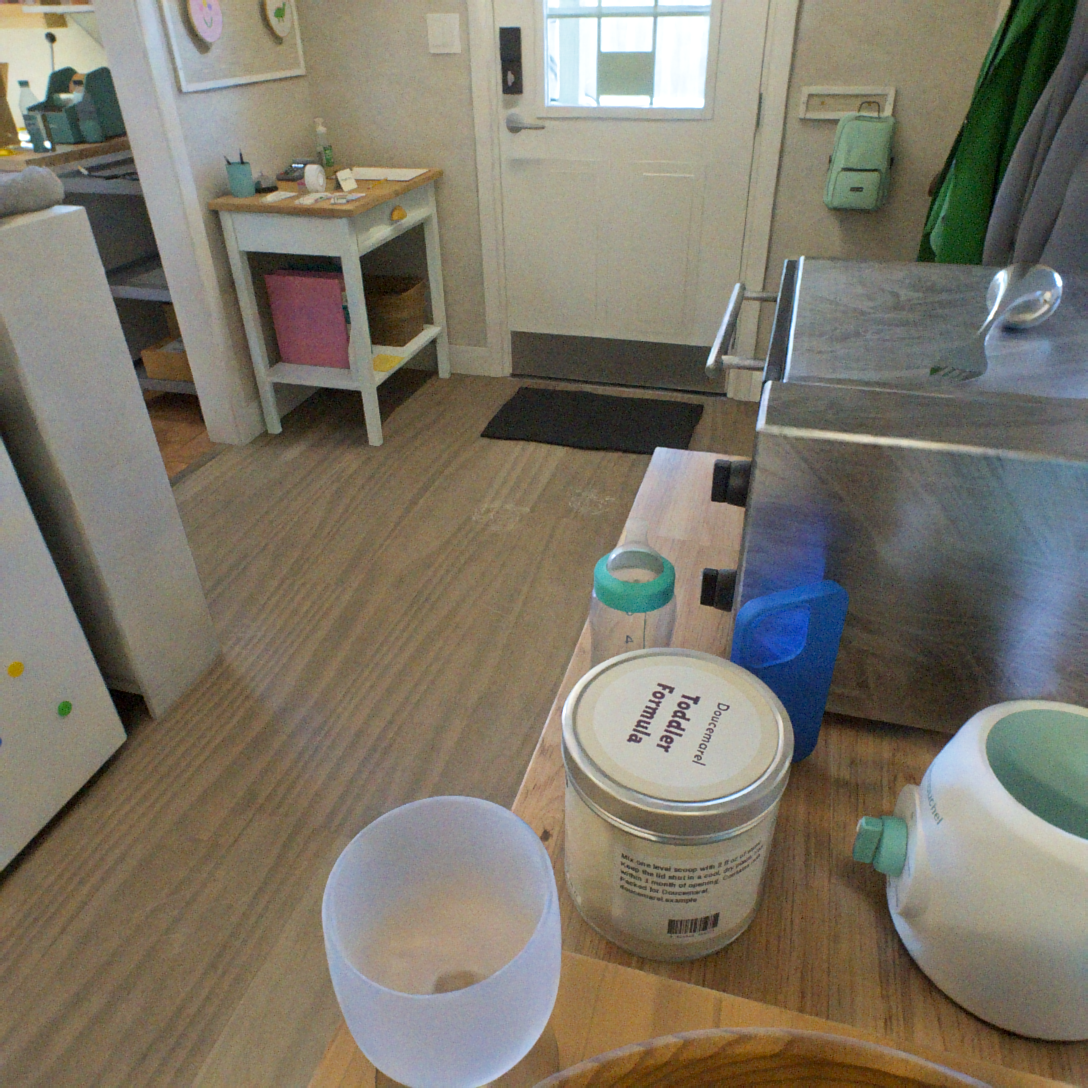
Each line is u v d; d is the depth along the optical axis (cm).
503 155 299.1
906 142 263.0
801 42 256.5
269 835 156.6
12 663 141.9
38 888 147.9
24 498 140.2
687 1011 35.1
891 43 250.4
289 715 183.0
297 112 300.4
